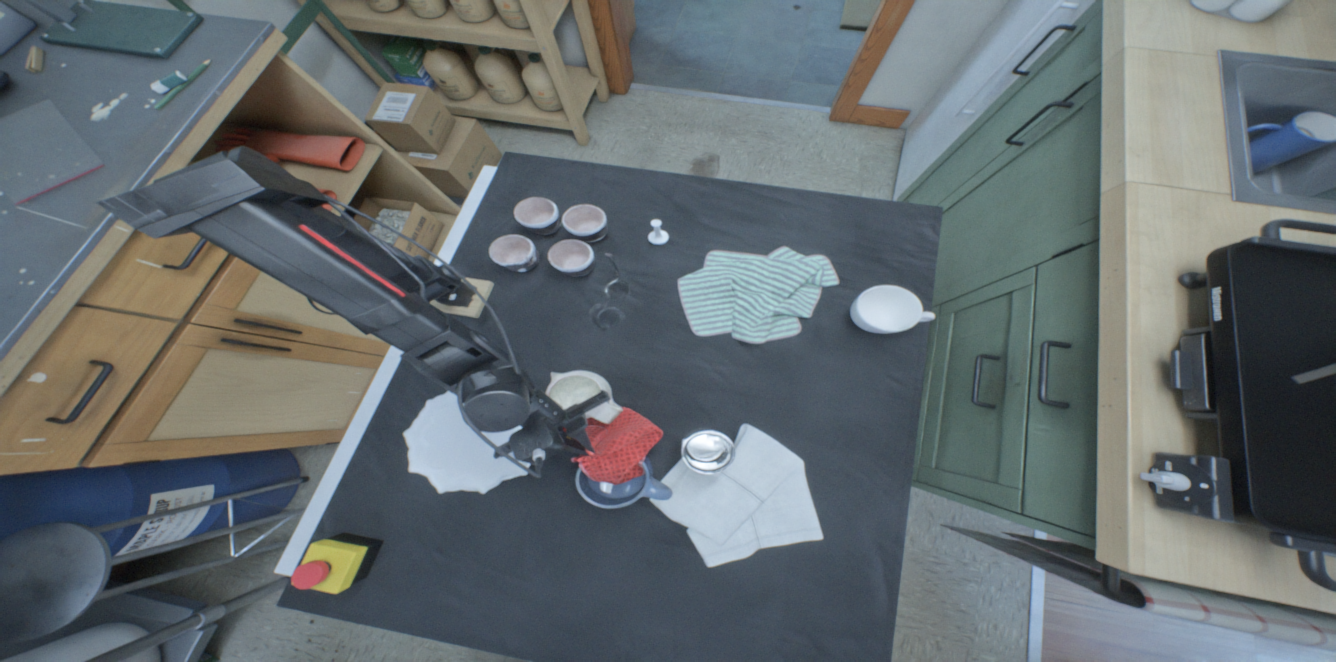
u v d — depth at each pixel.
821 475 0.615
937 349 0.918
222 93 0.709
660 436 0.579
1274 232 0.455
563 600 0.572
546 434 0.417
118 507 0.898
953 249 0.991
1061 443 0.554
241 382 0.901
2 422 0.598
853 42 1.831
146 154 0.658
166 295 0.733
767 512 0.597
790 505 0.599
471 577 0.583
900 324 0.652
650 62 1.820
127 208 0.263
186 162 0.691
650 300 0.706
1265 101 0.653
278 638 1.182
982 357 0.727
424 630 0.565
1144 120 0.579
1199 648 1.130
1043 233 0.713
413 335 0.385
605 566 0.584
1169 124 0.576
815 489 0.609
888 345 0.674
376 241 0.402
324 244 0.330
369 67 1.457
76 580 0.705
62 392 0.646
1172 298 0.498
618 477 0.555
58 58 0.727
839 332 0.682
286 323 0.952
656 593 0.573
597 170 0.790
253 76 0.743
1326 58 0.606
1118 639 1.140
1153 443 0.448
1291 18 0.631
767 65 1.801
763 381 0.660
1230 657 1.123
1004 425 0.662
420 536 0.601
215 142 1.061
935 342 0.938
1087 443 0.519
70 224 0.621
